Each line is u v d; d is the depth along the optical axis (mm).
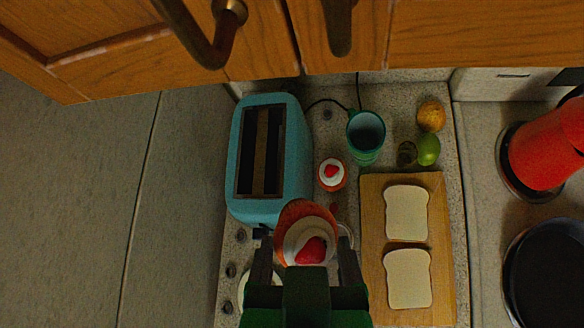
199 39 101
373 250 564
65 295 296
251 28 147
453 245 539
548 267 461
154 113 482
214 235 701
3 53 172
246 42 158
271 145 555
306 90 753
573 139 382
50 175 286
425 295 498
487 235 536
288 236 261
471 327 487
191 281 588
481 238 538
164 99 510
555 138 415
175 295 528
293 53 165
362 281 211
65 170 307
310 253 253
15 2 131
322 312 152
